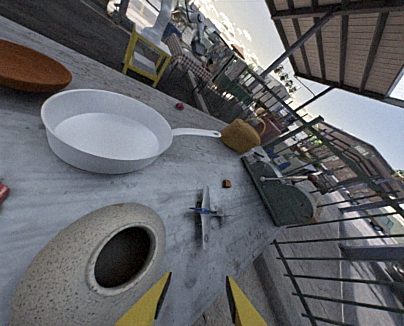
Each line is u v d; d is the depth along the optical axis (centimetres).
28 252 14.0
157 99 50.3
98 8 244.7
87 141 24.3
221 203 37.8
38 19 130.8
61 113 22.2
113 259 17.0
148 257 14.4
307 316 92.2
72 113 24.6
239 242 33.3
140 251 19.2
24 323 10.6
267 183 55.1
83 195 19.7
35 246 14.5
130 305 14.1
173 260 21.9
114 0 355.4
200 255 25.2
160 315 17.3
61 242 13.8
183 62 177.8
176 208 27.9
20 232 14.4
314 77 873.4
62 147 17.8
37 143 19.9
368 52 494.6
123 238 18.9
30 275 12.0
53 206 17.1
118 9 313.1
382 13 356.6
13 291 12.3
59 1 175.9
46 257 12.8
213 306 78.7
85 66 36.4
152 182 28.1
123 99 29.5
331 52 605.9
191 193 33.0
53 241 14.2
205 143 53.3
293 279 101.8
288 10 554.2
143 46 279.4
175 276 20.8
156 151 33.3
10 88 22.0
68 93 21.1
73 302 10.8
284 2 535.2
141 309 7.6
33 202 16.3
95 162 19.5
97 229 14.4
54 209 17.0
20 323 10.6
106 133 27.7
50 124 19.9
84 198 19.5
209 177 41.5
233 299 9.1
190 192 33.0
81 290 10.9
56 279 11.4
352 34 474.3
